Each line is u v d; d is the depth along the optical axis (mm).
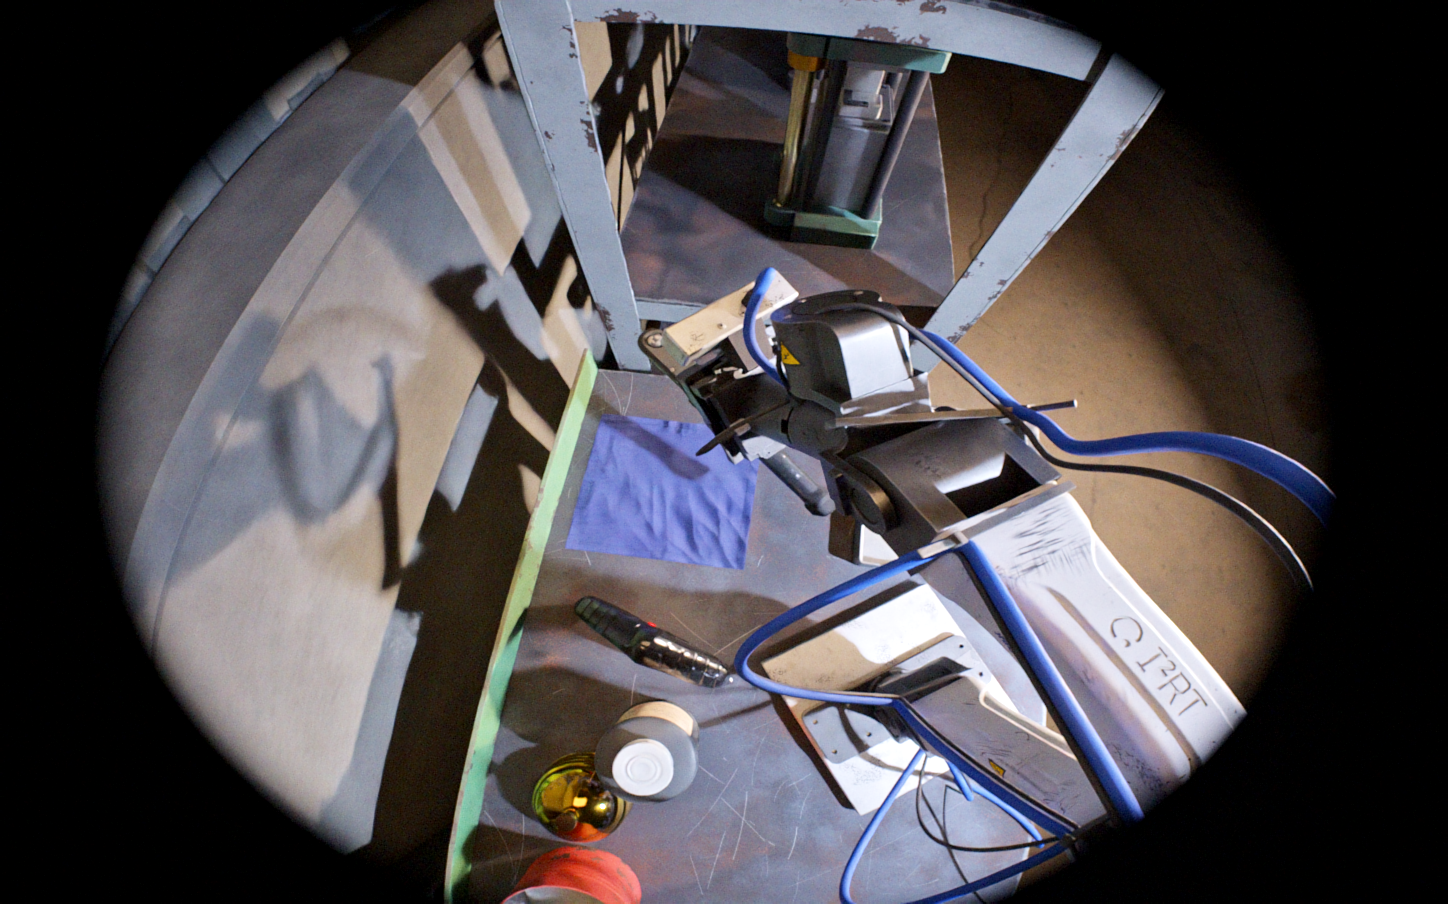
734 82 825
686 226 682
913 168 739
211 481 310
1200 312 1754
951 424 247
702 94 809
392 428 505
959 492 224
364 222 408
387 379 485
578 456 655
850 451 271
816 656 549
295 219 350
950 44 288
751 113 787
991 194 1962
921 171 737
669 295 635
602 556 606
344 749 466
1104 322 1717
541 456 933
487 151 568
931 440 239
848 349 242
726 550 609
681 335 316
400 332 491
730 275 649
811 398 283
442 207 512
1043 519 207
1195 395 1607
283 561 383
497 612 839
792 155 577
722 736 530
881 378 256
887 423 270
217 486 315
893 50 424
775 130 769
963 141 2099
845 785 496
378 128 393
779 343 278
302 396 382
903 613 567
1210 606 1328
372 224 419
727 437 366
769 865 476
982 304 549
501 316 695
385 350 474
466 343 619
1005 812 494
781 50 875
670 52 1274
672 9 289
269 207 356
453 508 652
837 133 548
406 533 555
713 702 544
